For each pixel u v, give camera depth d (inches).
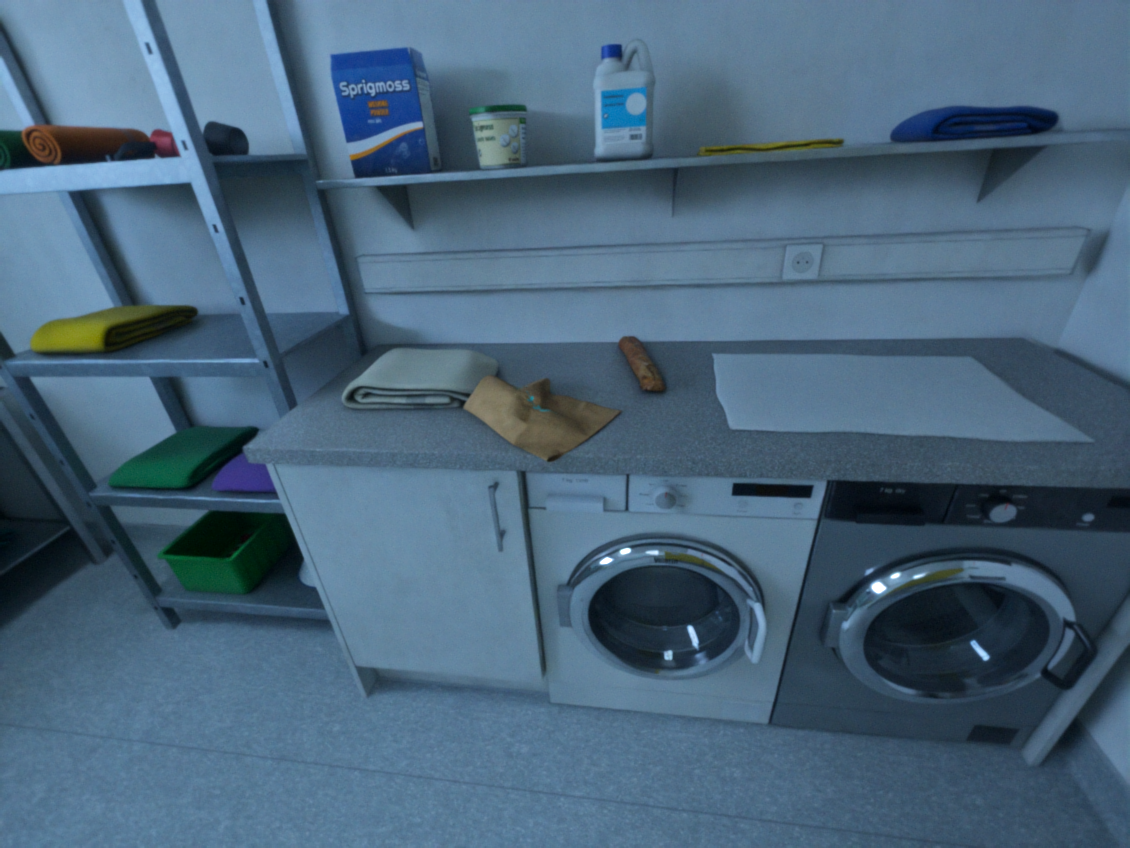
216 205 39.37
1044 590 37.37
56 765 53.91
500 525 42.52
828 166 46.06
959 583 38.25
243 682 61.37
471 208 52.17
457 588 47.13
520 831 46.14
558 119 47.19
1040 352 47.24
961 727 48.76
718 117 45.39
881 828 44.72
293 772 51.85
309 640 66.27
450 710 56.69
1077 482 31.88
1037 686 44.64
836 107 43.86
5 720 58.84
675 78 44.43
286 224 55.69
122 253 60.19
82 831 48.26
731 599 42.71
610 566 42.27
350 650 54.36
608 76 39.95
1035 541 37.51
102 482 59.79
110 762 53.85
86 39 49.40
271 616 70.23
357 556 46.88
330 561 47.74
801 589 43.65
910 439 35.34
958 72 41.60
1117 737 43.97
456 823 47.00
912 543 39.10
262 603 64.19
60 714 59.10
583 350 55.05
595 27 43.45
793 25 41.59
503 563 44.68
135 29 34.06
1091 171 43.59
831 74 42.80
